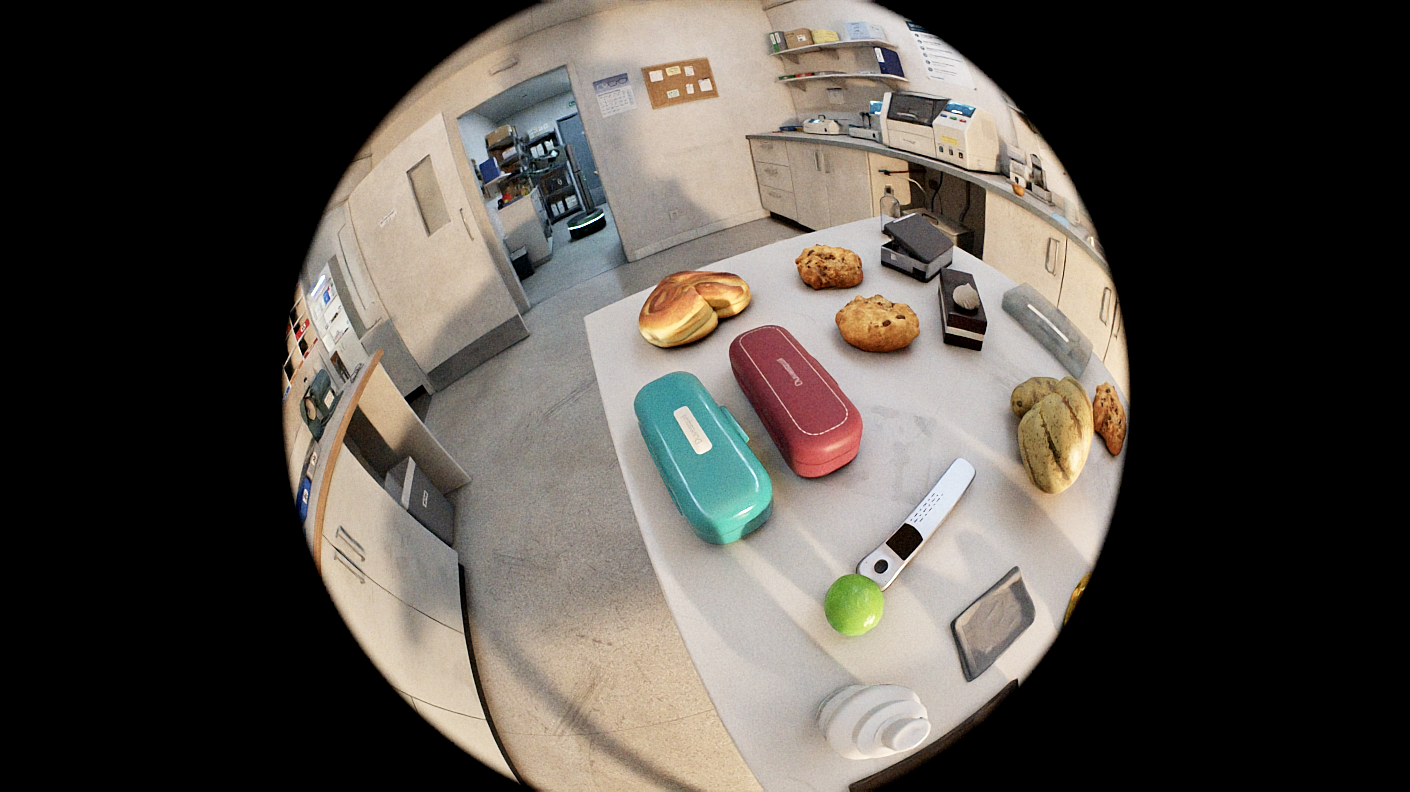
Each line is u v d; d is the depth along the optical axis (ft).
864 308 1.190
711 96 7.663
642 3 4.573
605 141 7.692
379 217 4.534
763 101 8.188
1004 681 0.310
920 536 0.666
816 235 1.986
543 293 10.463
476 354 8.064
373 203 4.160
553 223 19.416
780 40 5.849
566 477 5.004
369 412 3.711
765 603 0.712
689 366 1.345
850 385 1.108
